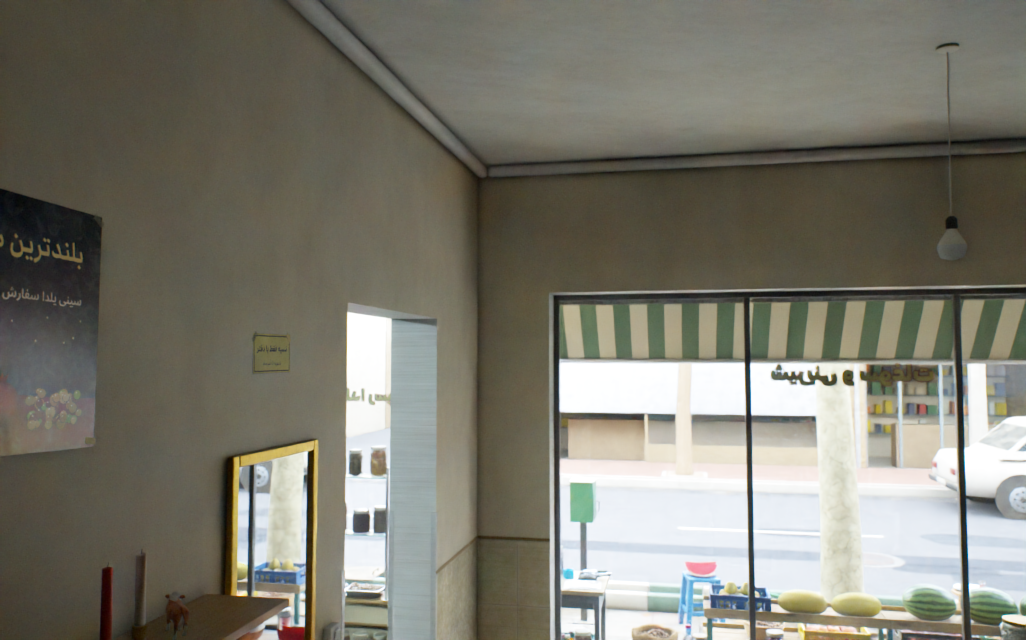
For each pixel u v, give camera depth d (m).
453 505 4.690
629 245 5.119
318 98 2.996
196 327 2.231
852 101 4.005
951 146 4.719
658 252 5.083
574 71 3.581
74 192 1.790
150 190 2.045
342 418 3.173
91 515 1.832
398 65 3.509
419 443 4.393
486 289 5.286
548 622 5.111
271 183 2.645
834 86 3.787
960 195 4.762
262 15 2.603
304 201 2.874
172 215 2.132
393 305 3.743
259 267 2.564
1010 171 4.717
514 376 5.224
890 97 3.945
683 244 5.055
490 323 5.271
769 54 3.393
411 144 4.022
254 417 2.526
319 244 2.987
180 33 2.175
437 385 4.403
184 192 2.184
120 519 1.926
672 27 3.117
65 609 1.755
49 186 1.719
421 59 3.440
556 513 5.312
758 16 3.021
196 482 2.226
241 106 2.472
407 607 4.364
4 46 1.613
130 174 1.972
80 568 1.798
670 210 5.080
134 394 1.978
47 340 1.708
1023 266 4.681
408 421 4.411
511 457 5.204
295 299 2.798
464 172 5.002
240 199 2.459
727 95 3.910
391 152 3.742
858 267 4.852
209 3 2.310
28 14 1.673
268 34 2.639
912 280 4.792
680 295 5.221
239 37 2.465
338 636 3.030
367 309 3.649
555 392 5.349
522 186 5.271
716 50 3.348
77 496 1.791
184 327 2.178
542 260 5.223
